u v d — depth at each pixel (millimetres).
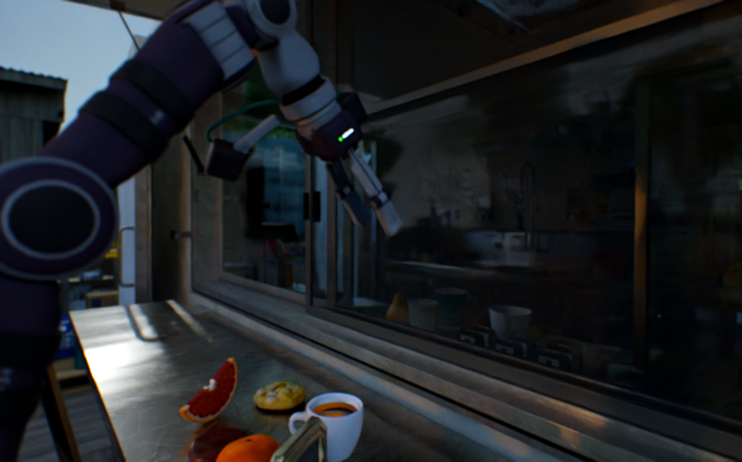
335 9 800
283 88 296
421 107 624
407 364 586
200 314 1274
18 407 188
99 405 631
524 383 491
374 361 638
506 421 459
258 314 969
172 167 1725
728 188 425
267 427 523
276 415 556
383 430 517
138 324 1044
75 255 195
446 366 578
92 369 726
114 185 217
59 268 192
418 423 588
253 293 1162
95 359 779
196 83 243
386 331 684
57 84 4194
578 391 442
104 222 204
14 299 185
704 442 359
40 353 193
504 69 510
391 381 607
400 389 656
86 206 195
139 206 1491
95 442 2205
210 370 723
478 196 545
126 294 1784
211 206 1388
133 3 1204
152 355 803
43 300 193
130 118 217
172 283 1739
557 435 414
